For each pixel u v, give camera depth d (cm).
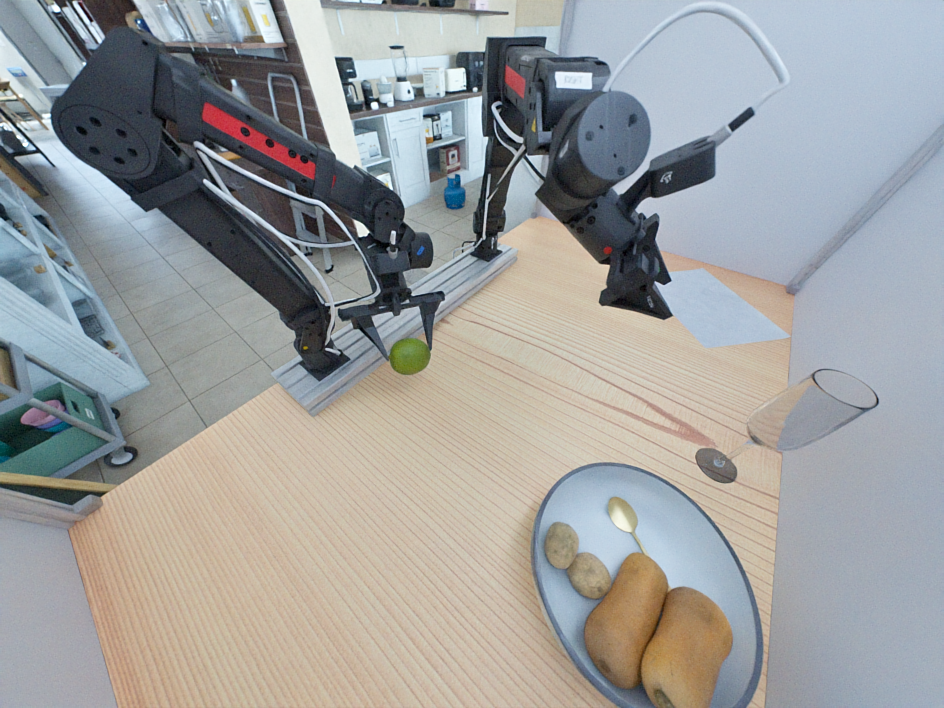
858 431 36.9
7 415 124.6
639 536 39.2
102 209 339.1
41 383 136.0
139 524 41.4
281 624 34.2
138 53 23.1
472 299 76.1
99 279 241.0
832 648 27.2
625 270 28.0
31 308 124.0
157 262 258.8
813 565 33.0
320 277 38.3
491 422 51.8
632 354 62.6
